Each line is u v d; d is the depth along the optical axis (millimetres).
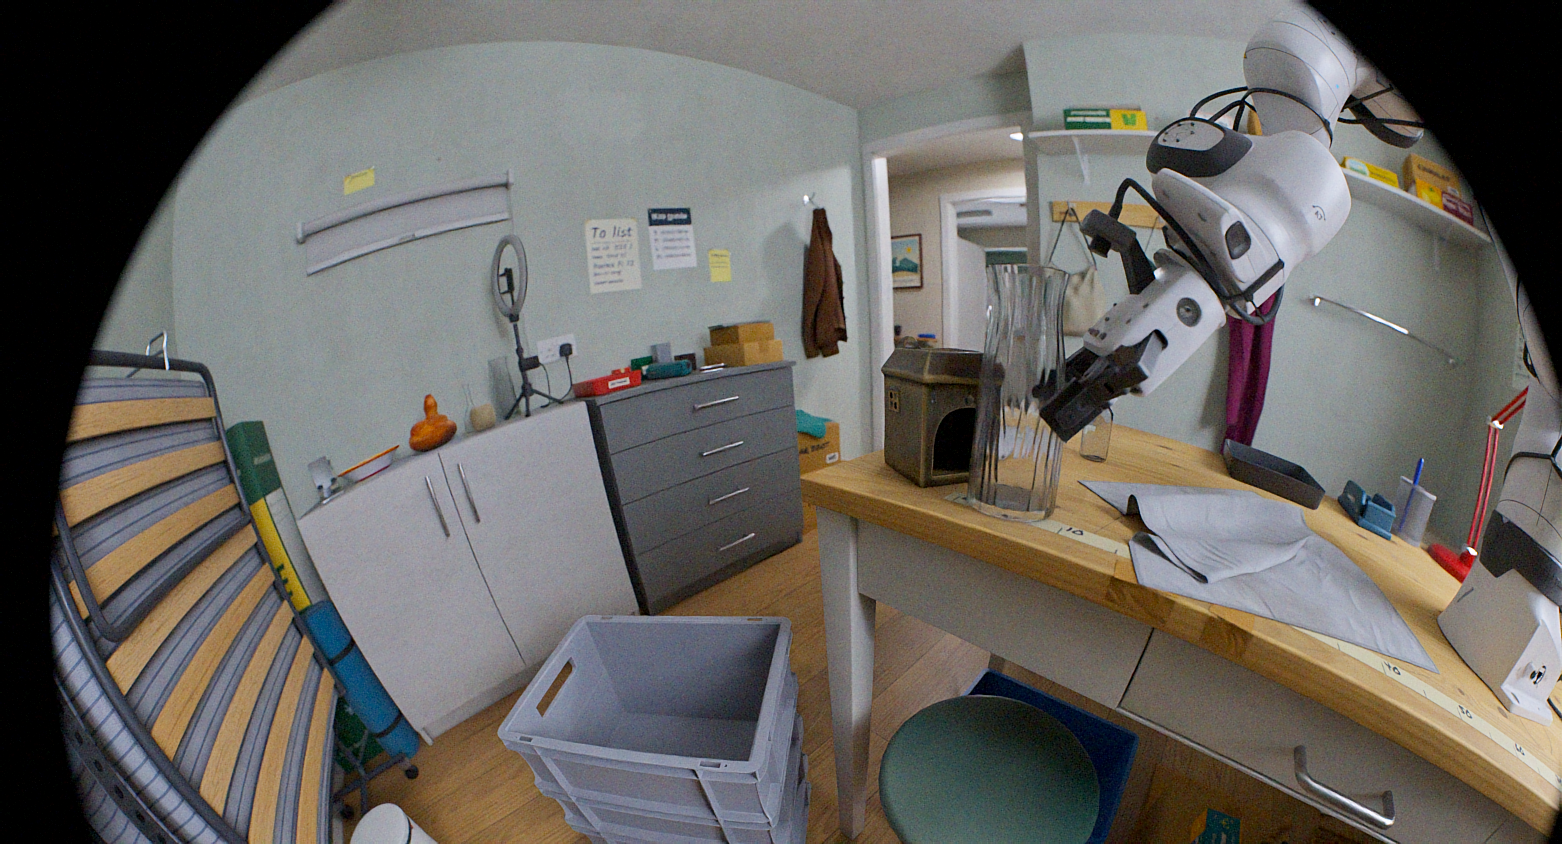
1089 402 260
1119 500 383
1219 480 465
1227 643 220
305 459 735
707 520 1581
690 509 1511
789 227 1679
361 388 811
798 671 1307
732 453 1550
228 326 341
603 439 1210
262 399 544
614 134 965
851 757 679
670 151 1142
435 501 845
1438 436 436
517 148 776
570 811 643
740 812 554
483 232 875
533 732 581
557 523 1165
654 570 1491
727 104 1148
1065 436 288
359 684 812
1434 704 105
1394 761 131
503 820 858
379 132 397
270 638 445
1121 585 268
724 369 1413
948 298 2926
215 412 287
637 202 1185
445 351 980
